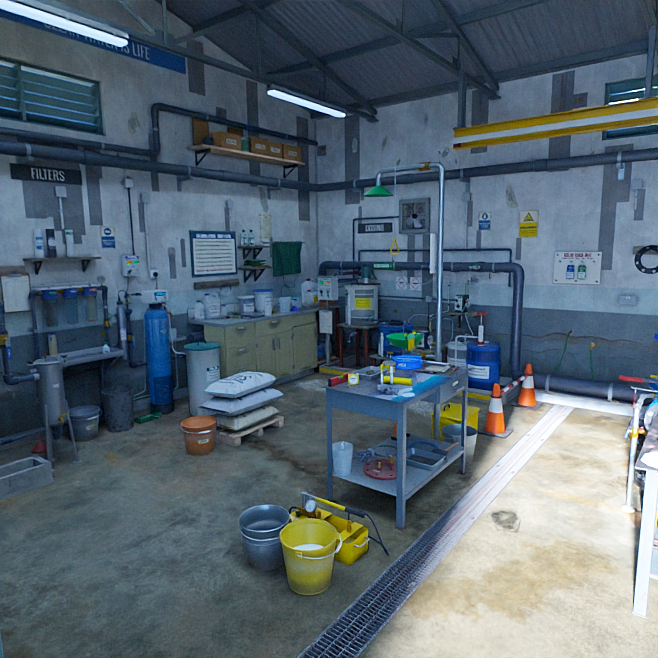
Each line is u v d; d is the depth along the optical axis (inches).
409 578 102.71
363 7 141.25
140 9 197.38
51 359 153.78
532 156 219.16
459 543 114.39
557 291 220.53
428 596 97.30
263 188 257.81
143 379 212.56
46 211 176.42
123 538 118.27
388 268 262.43
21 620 92.53
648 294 200.34
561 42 196.32
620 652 83.38
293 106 270.34
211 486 143.41
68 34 176.94
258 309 250.94
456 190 241.59
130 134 198.46
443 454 138.97
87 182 186.85
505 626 89.40
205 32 175.64
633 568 104.77
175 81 212.39
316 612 93.48
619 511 126.98
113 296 198.77
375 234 271.81
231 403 172.48
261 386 182.44
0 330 142.96
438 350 158.33
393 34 155.34
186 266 224.82
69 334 186.42
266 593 98.80
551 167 208.74
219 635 88.27
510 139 182.36
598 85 200.88
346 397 124.78
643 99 155.75
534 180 220.00
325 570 98.07
